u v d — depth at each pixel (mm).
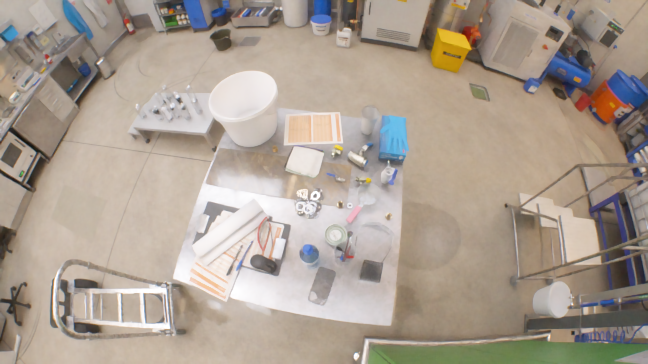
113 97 2850
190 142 2425
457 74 2987
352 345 1629
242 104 1332
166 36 3537
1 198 1570
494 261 1890
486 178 2266
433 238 2002
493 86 2935
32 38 1787
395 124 1264
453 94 2791
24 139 1919
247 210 1079
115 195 2135
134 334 1087
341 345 1629
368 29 2977
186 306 1711
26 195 1992
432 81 2880
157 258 1875
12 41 1543
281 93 2720
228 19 3637
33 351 1223
